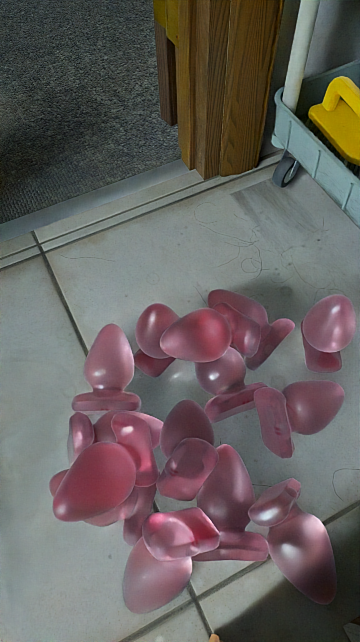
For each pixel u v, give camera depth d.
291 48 0.637
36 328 0.634
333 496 0.515
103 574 0.481
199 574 0.479
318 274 0.668
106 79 0.921
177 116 0.762
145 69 0.935
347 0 0.617
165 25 0.675
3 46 0.989
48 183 0.776
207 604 0.465
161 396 0.579
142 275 0.675
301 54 0.582
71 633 0.456
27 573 0.483
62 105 0.882
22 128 0.850
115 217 0.734
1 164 0.802
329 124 0.647
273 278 0.667
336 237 0.702
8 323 0.639
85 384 0.590
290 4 0.582
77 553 0.492
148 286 0.665
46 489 0.526
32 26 1.027
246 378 0.589
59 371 0.600
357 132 0.637
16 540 0.500
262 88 0.647
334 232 0.707
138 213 0.738
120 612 0.464
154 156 0.803
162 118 0.840
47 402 0.579
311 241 0.699
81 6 1.066
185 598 0.469
